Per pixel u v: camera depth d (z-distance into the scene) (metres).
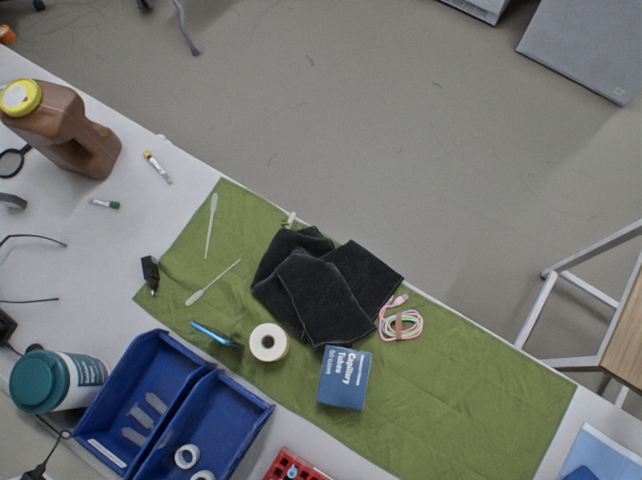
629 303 0.984
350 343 0.866
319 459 0.837
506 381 0.868
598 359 0.972
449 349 0.889
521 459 0.826
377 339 0.897
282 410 0.864
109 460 0.730
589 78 1.975
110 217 0.986
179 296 0.931
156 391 0.873
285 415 0.862
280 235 0.912
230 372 0.887
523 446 0.832
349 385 0.825
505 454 0.829
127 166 1.021
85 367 0.796
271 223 0.972
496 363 0.879
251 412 0.860
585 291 1.661
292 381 0.879
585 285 1.649
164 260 0.942
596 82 1.970
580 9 1.706
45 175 1.021
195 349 0.901
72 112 0.831
